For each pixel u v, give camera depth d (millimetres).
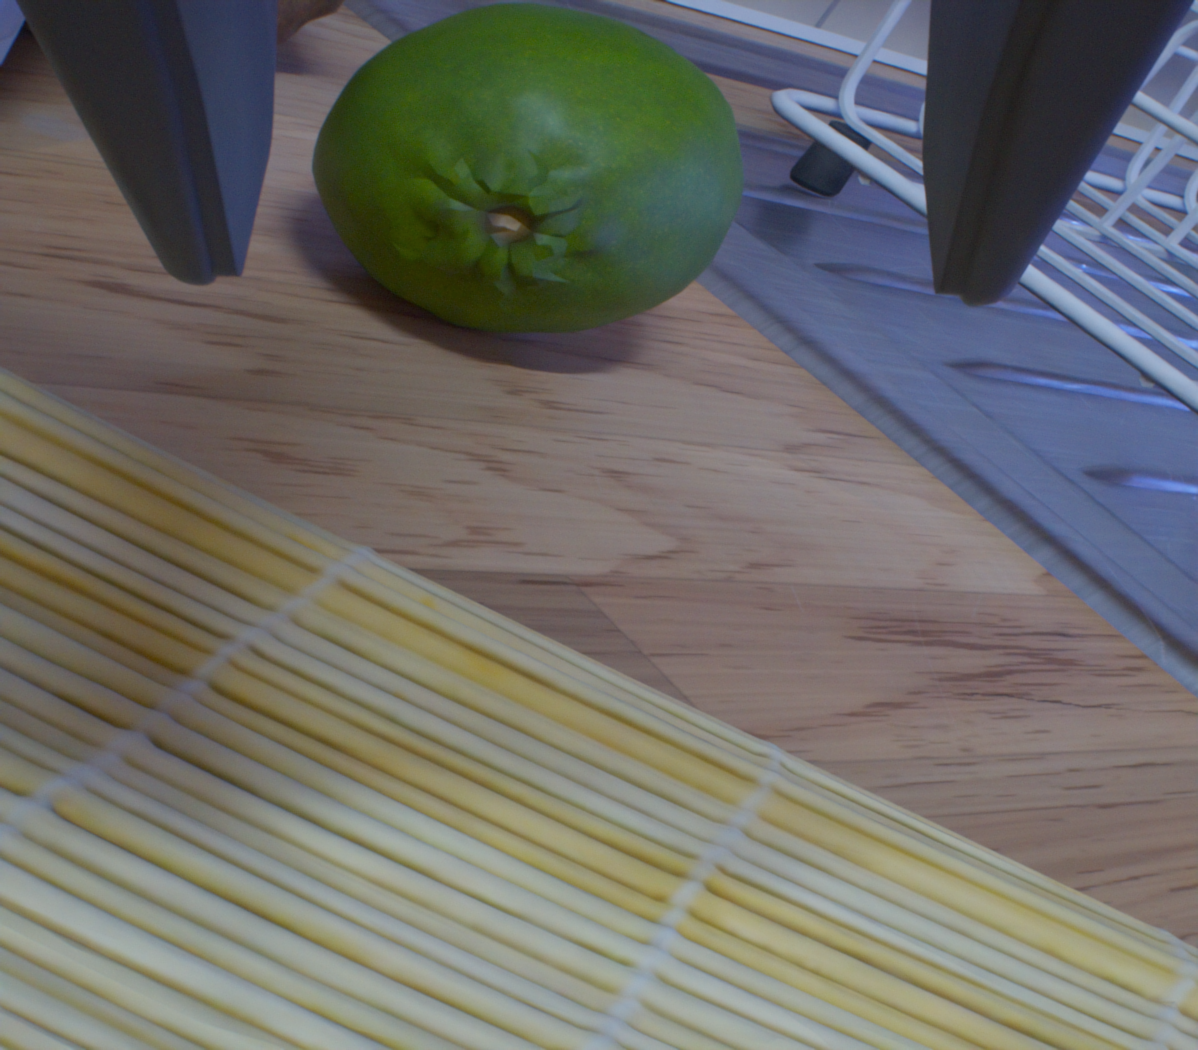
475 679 229
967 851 243
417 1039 175
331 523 264
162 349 286
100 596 214
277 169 370
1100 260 510
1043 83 80
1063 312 448
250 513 236
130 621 213
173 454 262
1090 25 77
